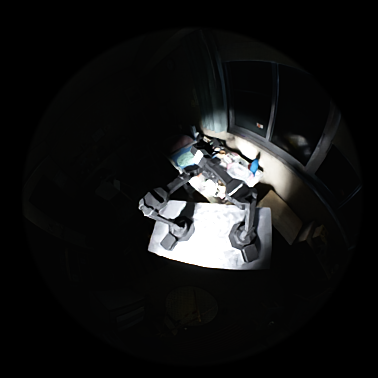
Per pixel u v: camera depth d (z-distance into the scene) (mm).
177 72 865
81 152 1637
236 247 619
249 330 450
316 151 406
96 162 2277
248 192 365
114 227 1911
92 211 2410
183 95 1304
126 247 1616
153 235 794
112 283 1222
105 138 2035
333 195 363
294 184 792
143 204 405
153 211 381
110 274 1334
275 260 1035
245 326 536
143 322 752
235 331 515
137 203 1950
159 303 1013
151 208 384
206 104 979
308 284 511
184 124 2072
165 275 1278
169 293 1092
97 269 1398
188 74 811
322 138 270
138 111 2095
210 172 611
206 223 763
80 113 976
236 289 983
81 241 1417
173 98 1574
